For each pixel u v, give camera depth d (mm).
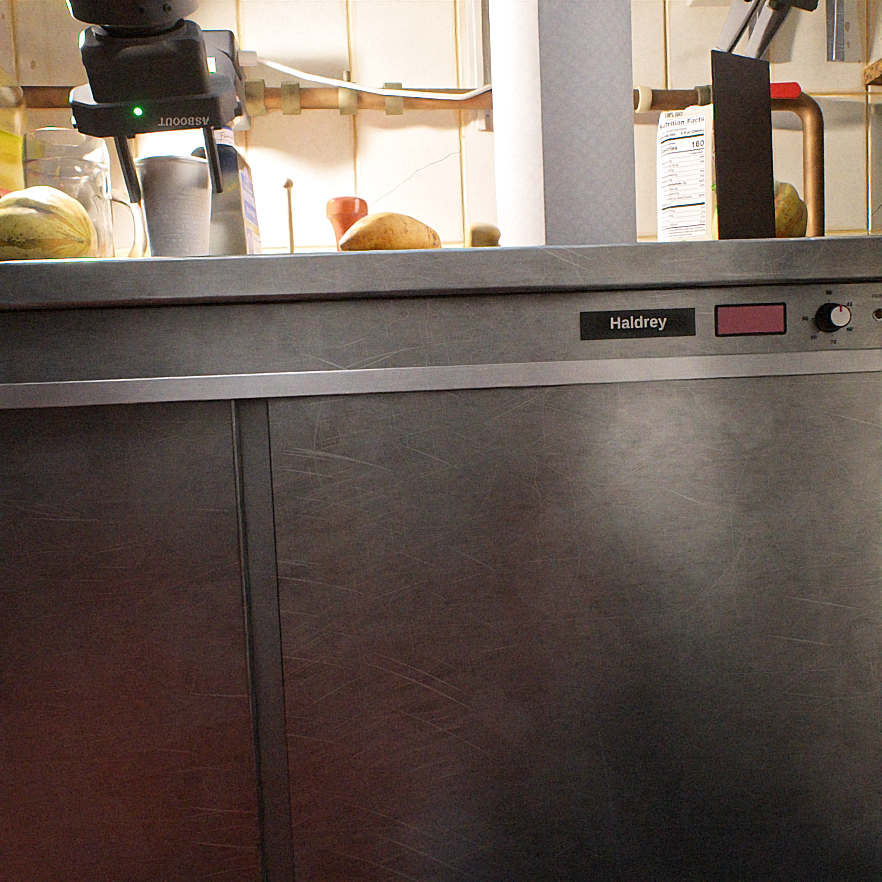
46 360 671
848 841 758
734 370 713
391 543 707
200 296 652
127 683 719
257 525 714
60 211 752
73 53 1151
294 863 719
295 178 1186
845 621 743
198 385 678
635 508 721
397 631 712
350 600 707
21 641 710
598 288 683
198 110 626
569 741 731
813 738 749
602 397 712
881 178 1254
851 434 732
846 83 1239
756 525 731
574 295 701
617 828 740
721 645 736
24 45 1146
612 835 740
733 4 884
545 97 689
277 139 1181
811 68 1233
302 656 707
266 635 721
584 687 729
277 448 694
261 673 723
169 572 716
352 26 1178
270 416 691
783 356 715
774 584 736
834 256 690
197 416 709
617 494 719
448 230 1208
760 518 731
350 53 1182
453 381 694
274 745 728
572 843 737
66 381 674
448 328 695
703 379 718
